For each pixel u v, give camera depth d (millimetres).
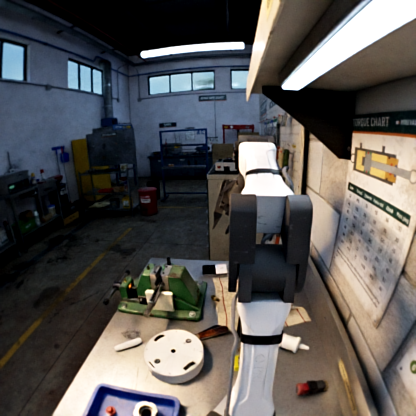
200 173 7272
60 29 3100
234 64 6454
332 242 665
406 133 293
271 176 290
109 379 465
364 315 428
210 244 2429
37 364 1231
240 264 259
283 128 1188
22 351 1307
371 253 425
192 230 3545
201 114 7180
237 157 439
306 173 951
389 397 265
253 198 246
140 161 8000
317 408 369
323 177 746
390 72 262
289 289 249
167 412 390
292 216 235
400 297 312
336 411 350
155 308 701
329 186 693
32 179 2964
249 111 6949
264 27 190
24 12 2118
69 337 1536
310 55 213
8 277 2236
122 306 706
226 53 6348
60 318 1727
